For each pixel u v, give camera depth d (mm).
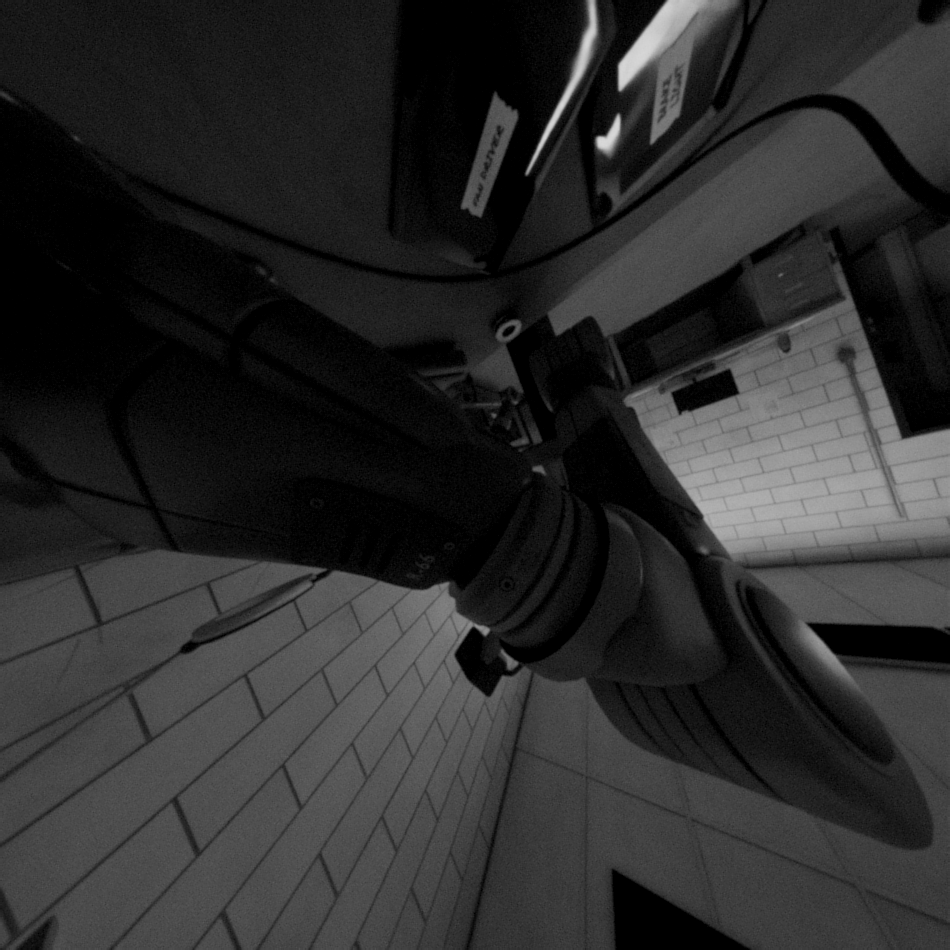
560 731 1792
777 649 57
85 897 514
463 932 1109
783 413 2256
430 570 58
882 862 947
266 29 78
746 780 56
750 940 902
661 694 67
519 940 1070
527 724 1925
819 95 134
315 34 82
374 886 904
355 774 962
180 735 668
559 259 223
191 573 775
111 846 551
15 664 528
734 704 54
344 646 1073
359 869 884
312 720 906
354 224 138
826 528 2273
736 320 2071
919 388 2619
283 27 79
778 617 65
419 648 1391
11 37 67
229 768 718
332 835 854
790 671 54
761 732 51
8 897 462
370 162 117
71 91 76
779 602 73
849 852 988
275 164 106
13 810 486
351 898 844
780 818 1119
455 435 52
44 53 70
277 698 848
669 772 1389
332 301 179
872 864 950
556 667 53
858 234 2231
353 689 1050
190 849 628
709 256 1622
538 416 837
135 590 681
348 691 1032
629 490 110
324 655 1001
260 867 708
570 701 1972
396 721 1157
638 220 214
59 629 578
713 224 1316
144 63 76
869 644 1564
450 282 198
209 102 87
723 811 1195
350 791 933
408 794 1100
